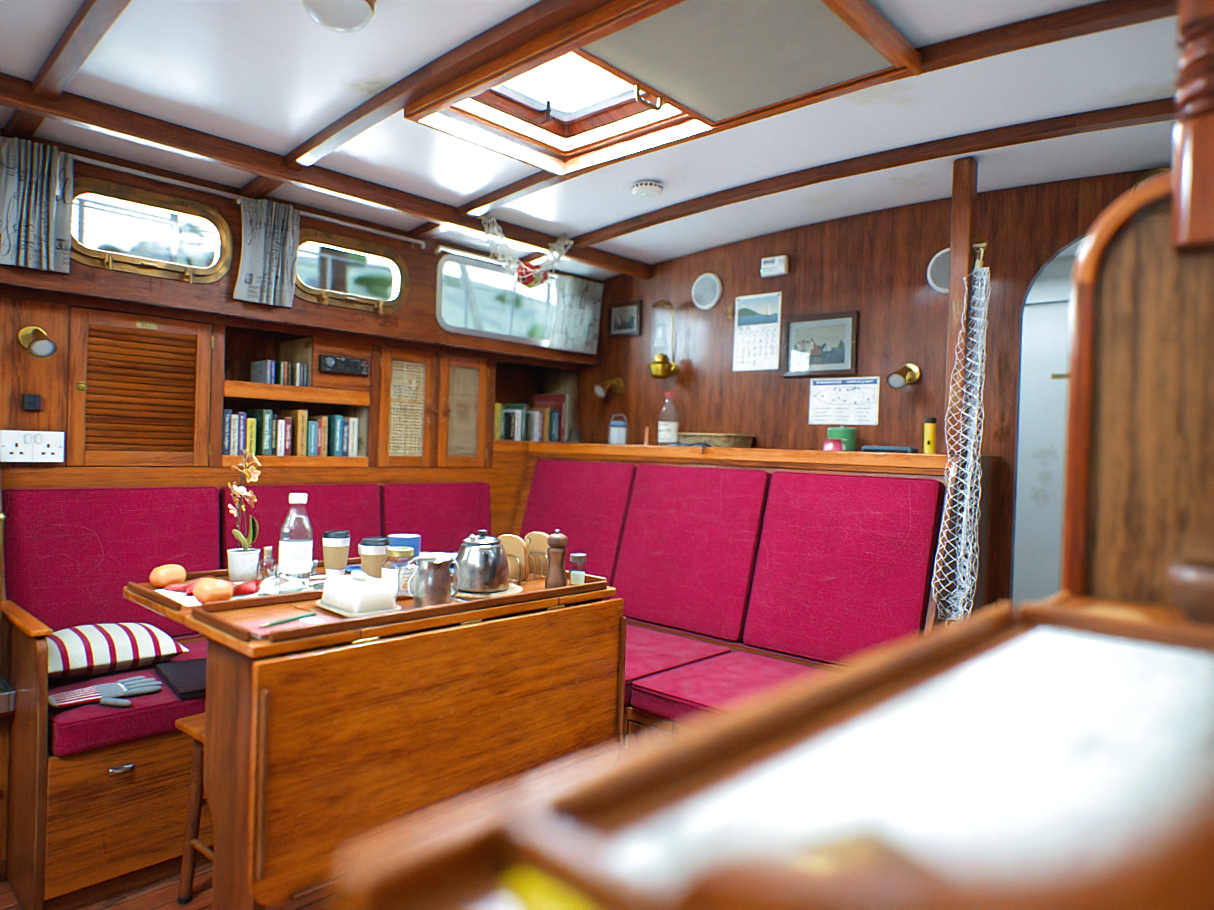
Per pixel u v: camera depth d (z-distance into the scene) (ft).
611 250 10.883
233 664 4.612
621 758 1.140
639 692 7.011
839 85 5.703
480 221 9.307
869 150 7.452
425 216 8.769
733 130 7.096
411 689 4.765
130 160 7.524
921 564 7.391
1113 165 7.452
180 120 6.835
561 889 0.890
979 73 5.795
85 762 5.810
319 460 9.407
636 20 4.876
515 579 6.273
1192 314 2.821
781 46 5.206
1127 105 6.119
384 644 4.622
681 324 11.216
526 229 9.827
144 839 6.113
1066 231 7.925
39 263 6.919
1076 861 0.381
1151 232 2.908
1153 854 0.355
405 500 10.031
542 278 9.719
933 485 7.526
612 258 10.982
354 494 9.535
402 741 4.730
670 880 0.540
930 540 7.403
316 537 9.106
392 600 5.008
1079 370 3.010
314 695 4.314
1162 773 1.309
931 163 7.711
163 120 6.823
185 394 8.317
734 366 10.579
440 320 10.123
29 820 5.717
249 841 4.121
